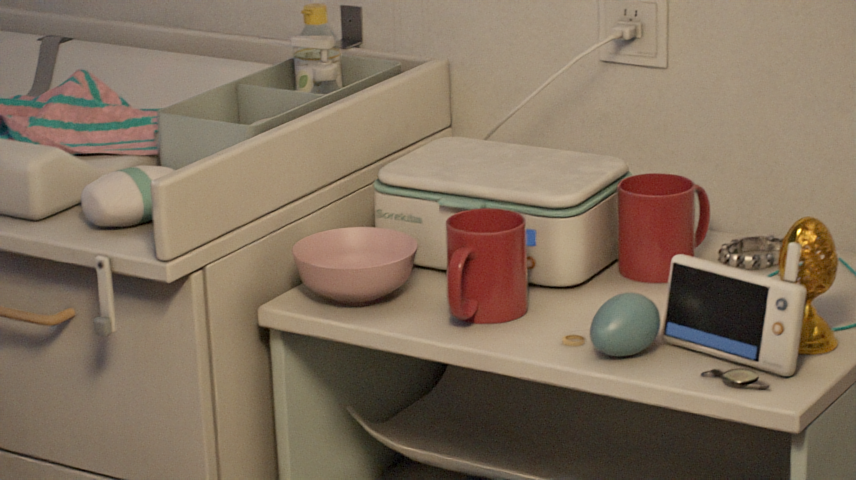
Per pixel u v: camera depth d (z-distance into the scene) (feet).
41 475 7.857
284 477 7.628
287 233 7.591
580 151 8.250
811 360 6.753
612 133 8.151
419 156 7.811
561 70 7.809
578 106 8.196
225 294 7.330
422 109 8.238
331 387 7.757
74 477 7.767
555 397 8.198
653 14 7.877
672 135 8.017
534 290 7.432
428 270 7.661
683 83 7.929
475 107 8.445
